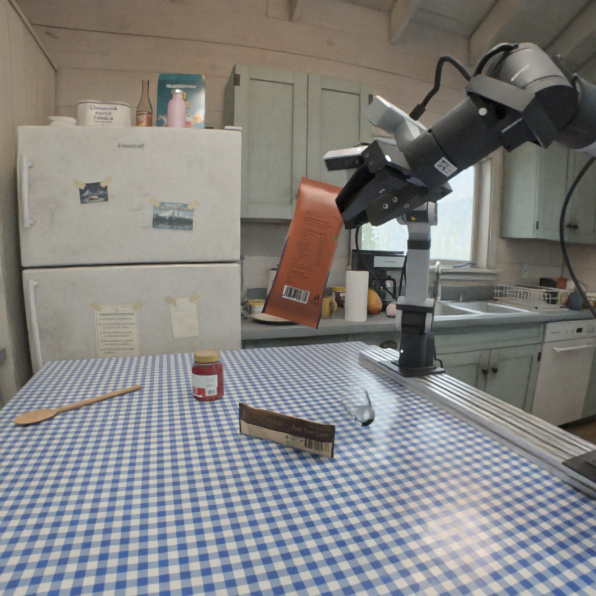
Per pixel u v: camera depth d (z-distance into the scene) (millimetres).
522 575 358
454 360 1941
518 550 393
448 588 349
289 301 500
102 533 417
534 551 390
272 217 1787
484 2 2019
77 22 1594
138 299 1261
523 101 271
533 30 2218
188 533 432
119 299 1241
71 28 1592
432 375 959
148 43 1717
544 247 2818
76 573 354
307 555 404
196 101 1390
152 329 1295
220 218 1295
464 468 577
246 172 1708
